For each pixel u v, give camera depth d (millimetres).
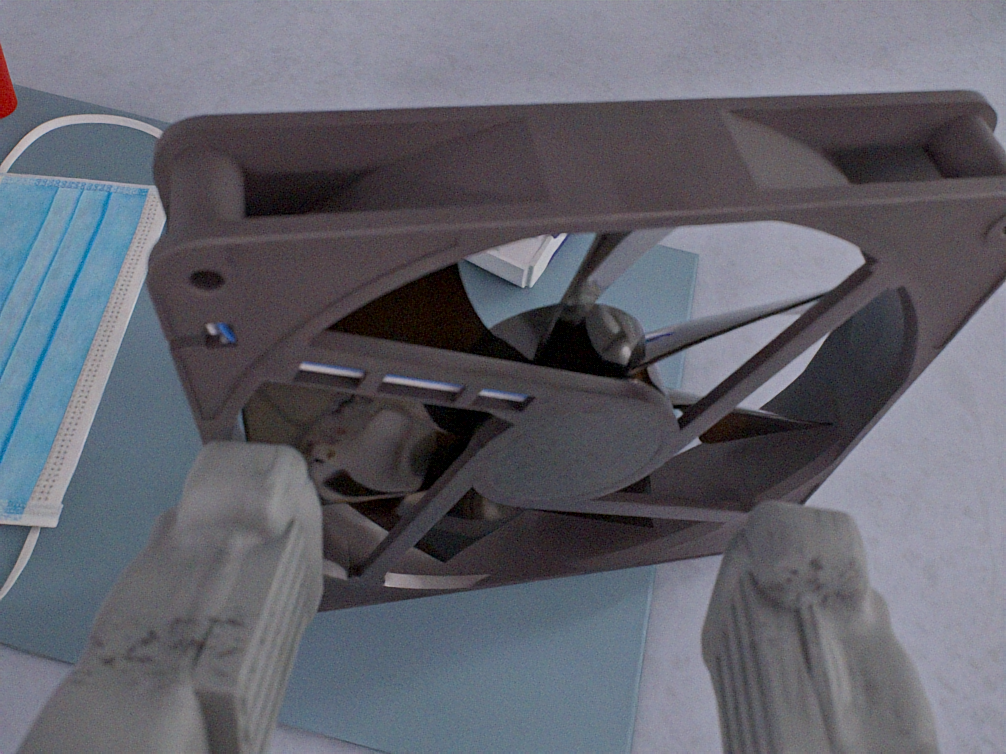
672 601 236
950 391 289
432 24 379
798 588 112
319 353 129
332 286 118
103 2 363
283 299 118
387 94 348
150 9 364
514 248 283
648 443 175
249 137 120
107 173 303
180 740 91
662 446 177
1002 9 439
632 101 131
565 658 221
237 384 133
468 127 126
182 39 354
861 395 189
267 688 105
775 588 112
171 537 115
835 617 112
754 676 104
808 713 97
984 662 235
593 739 210
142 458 241
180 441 245
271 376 132
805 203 122
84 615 215
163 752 88
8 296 266
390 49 365
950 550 254
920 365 169
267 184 128
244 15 368
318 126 121
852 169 149
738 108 133
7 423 241
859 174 151
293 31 365
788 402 216
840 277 315
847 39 407
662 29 396
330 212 131
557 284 295
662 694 221
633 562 233
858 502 260
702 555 240
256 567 110
